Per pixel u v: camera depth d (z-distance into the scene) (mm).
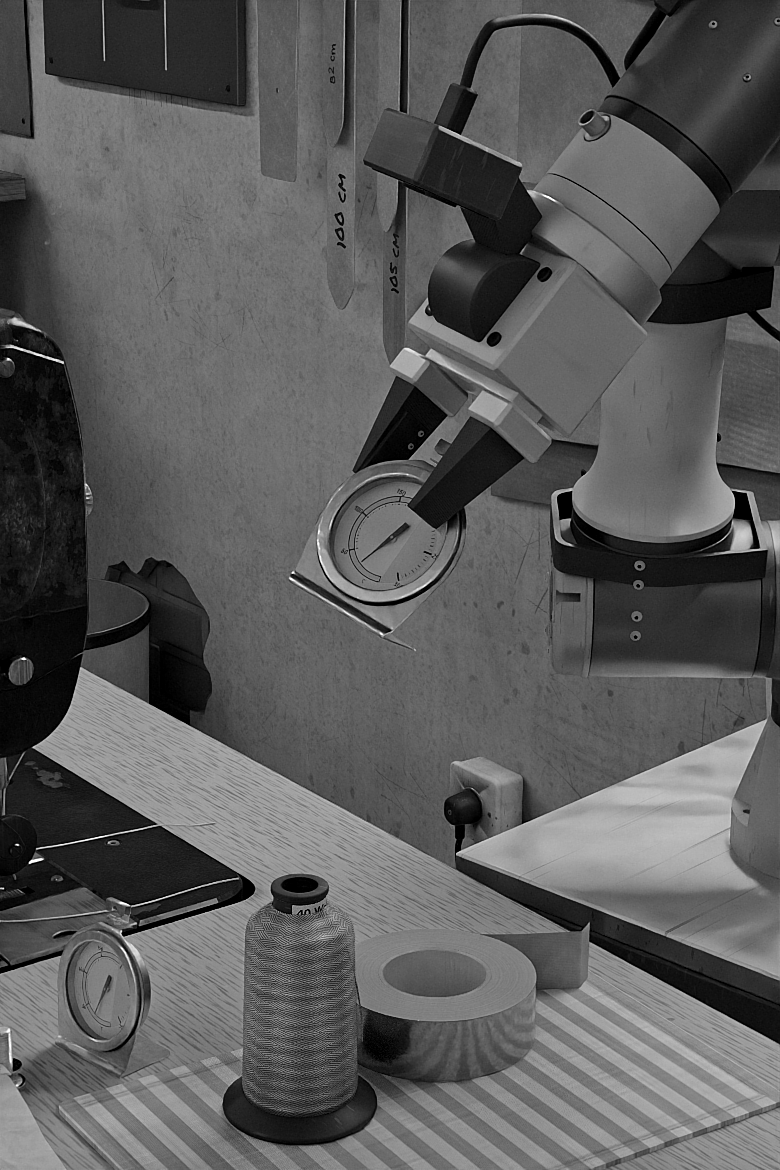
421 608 2740
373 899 1331
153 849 1384
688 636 1315
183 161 2984
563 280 889
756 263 1226
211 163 2934
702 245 1209
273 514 2957
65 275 3276
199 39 2882
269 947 1061
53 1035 1177
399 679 2800
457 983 1194
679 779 1496
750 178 1008
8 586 1248
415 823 2824
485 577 2633
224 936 1284
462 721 2714
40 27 3214
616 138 906
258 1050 1078
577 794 2568
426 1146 1075
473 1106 1109
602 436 1295
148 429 3167
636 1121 1097
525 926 1300
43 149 3265
